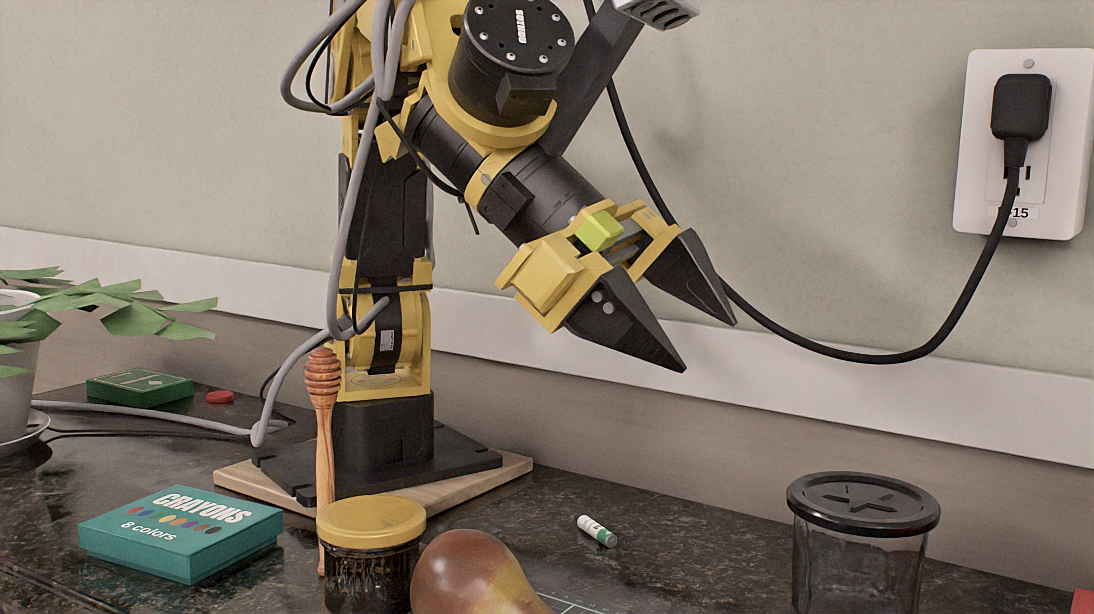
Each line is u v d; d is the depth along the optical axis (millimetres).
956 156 713
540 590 694
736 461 837
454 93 538
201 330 948
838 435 788
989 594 707
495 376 959
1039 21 674
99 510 821
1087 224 676
